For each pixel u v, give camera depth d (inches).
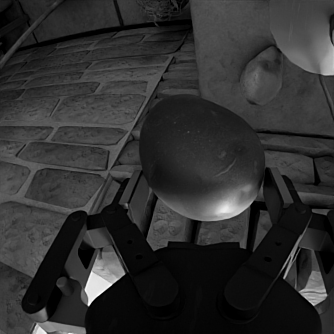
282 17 4.34
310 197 14.59
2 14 44.50
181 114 5.10
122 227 4.26
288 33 4.54
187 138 4.83
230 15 11.95
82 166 20.22
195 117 5.00
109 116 24.39
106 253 14.95
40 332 12.56
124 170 18.79
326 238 3.82
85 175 19.47
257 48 12.98
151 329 2.64
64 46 46.98
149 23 42.51
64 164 20.94
